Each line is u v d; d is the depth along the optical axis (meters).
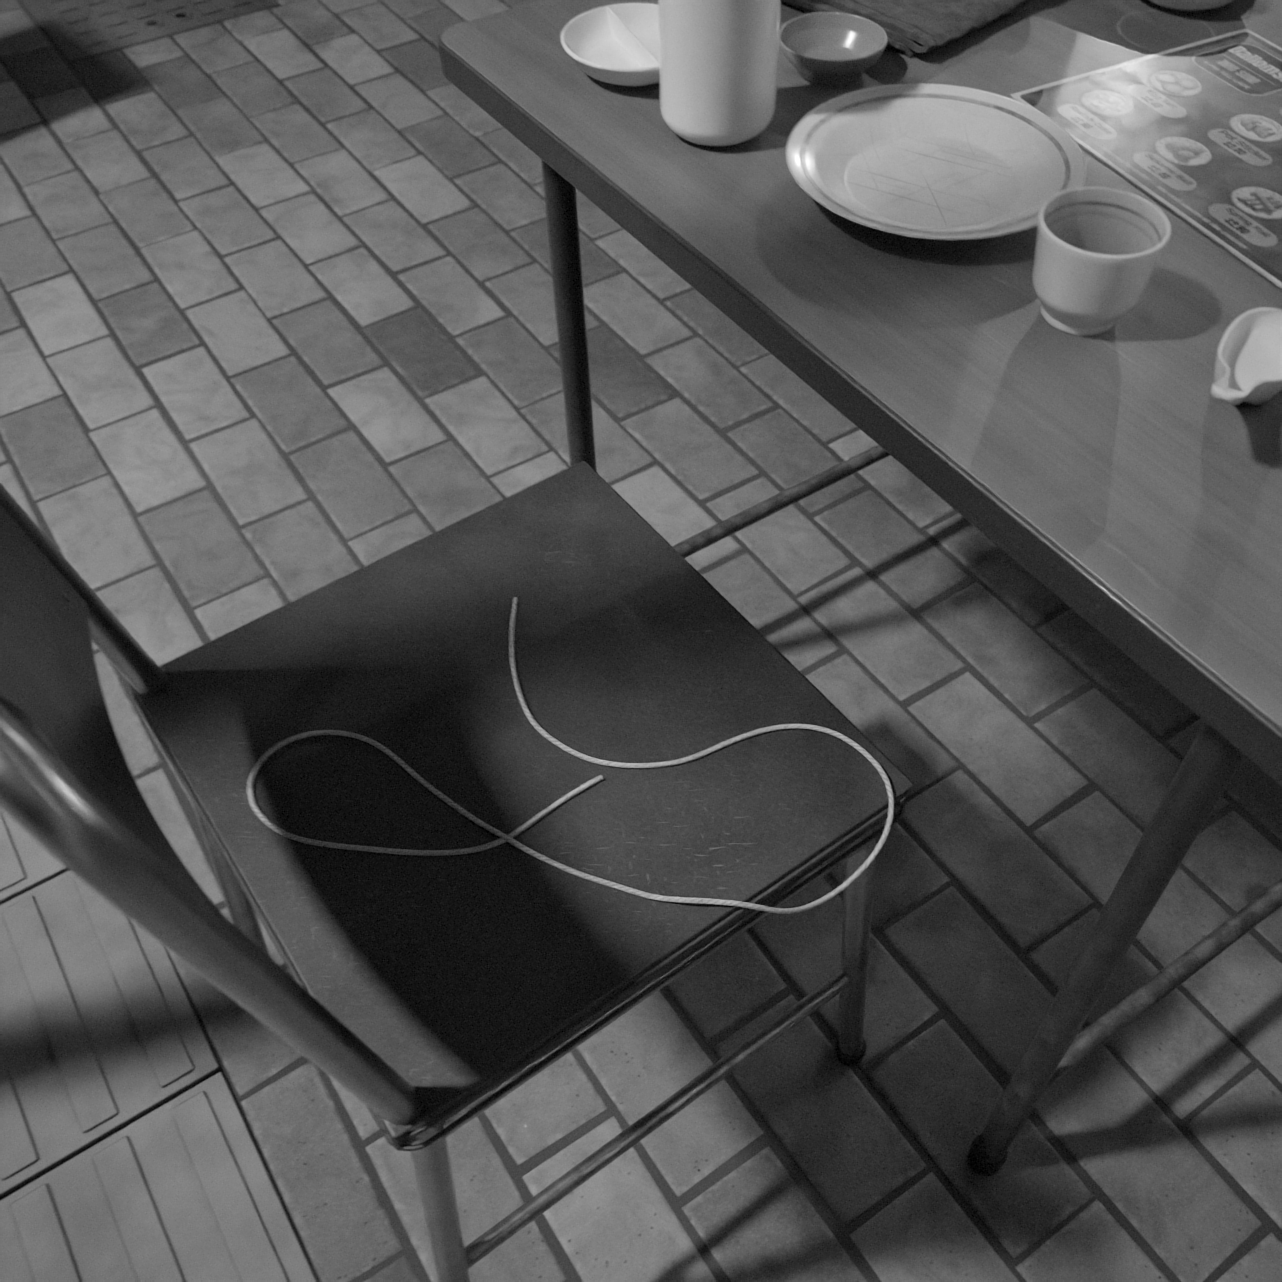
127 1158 1.134
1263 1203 1.108
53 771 0.408
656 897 0.769
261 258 2.041
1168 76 0.855
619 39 0.875
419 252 2.052
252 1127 1.155
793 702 0.868
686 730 0.853
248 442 1.754
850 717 1.445
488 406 1.800
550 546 0.965
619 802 0.817
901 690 1.472
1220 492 0.597
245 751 0.844
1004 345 0.669
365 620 0.918
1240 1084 1.175
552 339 1.902
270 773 0.833
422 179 2.192
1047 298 0.661
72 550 1.623
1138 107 0.829
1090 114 0.823
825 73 0.836
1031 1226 1.095
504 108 0.853
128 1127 1.155
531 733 0.852
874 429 0.653
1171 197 0.759
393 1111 0.666
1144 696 1.463
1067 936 1.271
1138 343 0.670
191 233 2.088
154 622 1.545
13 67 2.466
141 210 2.135
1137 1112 1.158
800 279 0.709
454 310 1.950
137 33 2.563
